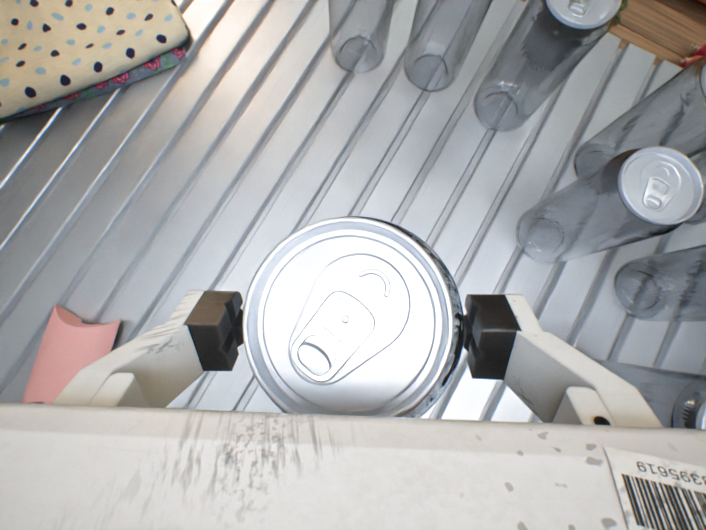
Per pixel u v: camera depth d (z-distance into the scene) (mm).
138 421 64
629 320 400
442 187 418
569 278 402
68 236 408
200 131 429
